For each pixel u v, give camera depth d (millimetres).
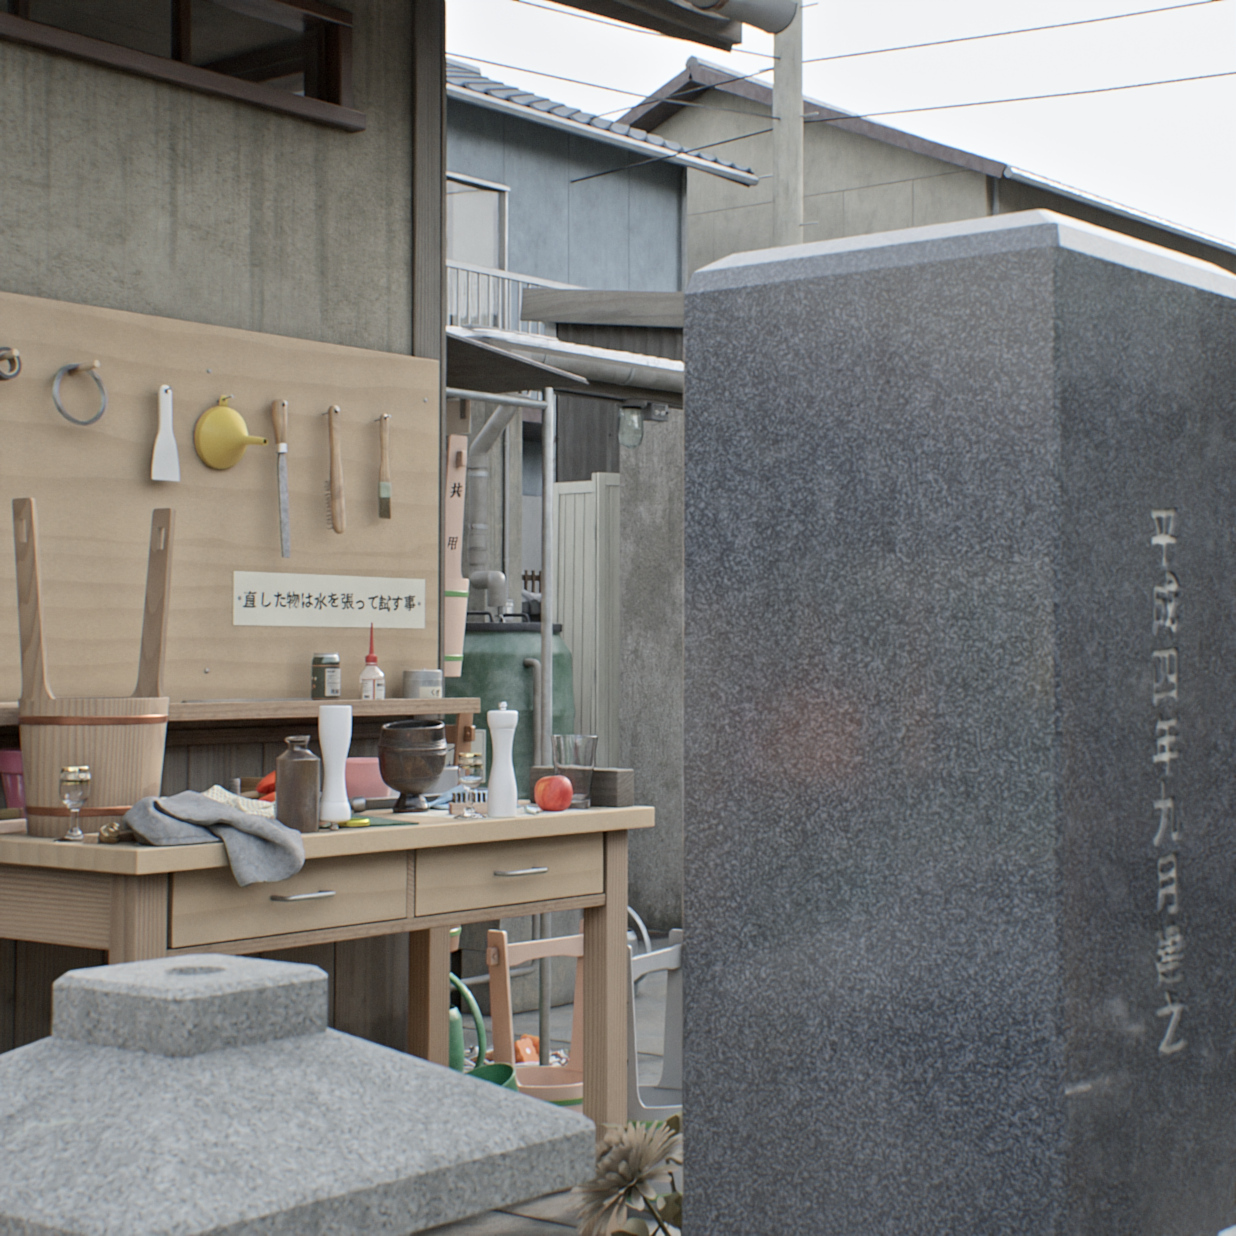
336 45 4365
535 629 6811
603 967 4086
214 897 3361
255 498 4126
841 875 1307
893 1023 1282
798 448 1334
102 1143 966
